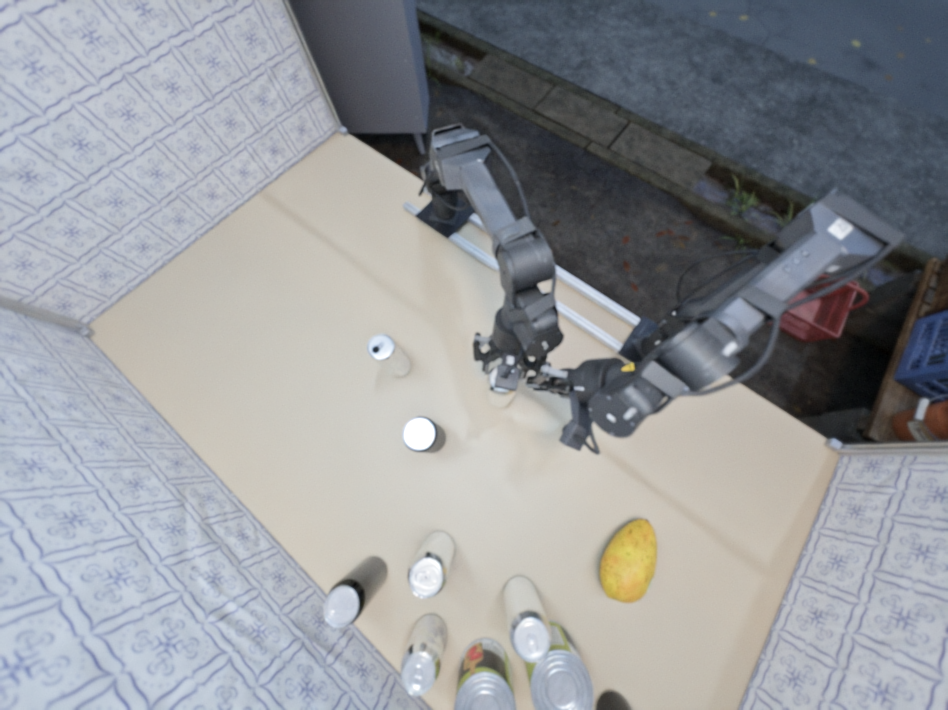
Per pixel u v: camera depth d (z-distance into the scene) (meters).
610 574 0.582
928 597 0.464
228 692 0.380
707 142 1.938
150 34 0.629
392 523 0.674
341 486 0.698
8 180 0.599
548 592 0.633
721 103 2.048
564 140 1.980
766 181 1.829
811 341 1.588
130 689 0.323
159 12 0.622
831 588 0.571
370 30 1.405
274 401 0.759
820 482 0.697
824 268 0.343
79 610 0.347
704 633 0.611
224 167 0.858
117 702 0.309
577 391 0.445
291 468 0.710
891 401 1.112
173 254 0.885
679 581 0.638
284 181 0.981
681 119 2.003
